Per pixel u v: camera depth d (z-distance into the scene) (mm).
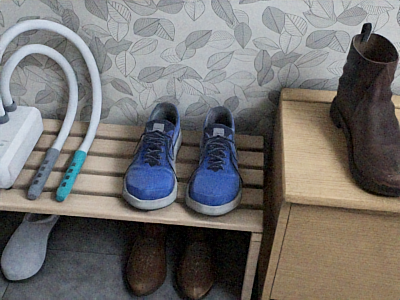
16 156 1091
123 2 1087
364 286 1108
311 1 1049
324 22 1077
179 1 1074
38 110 1197
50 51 1147
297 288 1137
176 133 1171
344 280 1101
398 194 897
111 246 1360
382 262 1048
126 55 1174
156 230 1375
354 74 970
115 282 1276
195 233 1371
